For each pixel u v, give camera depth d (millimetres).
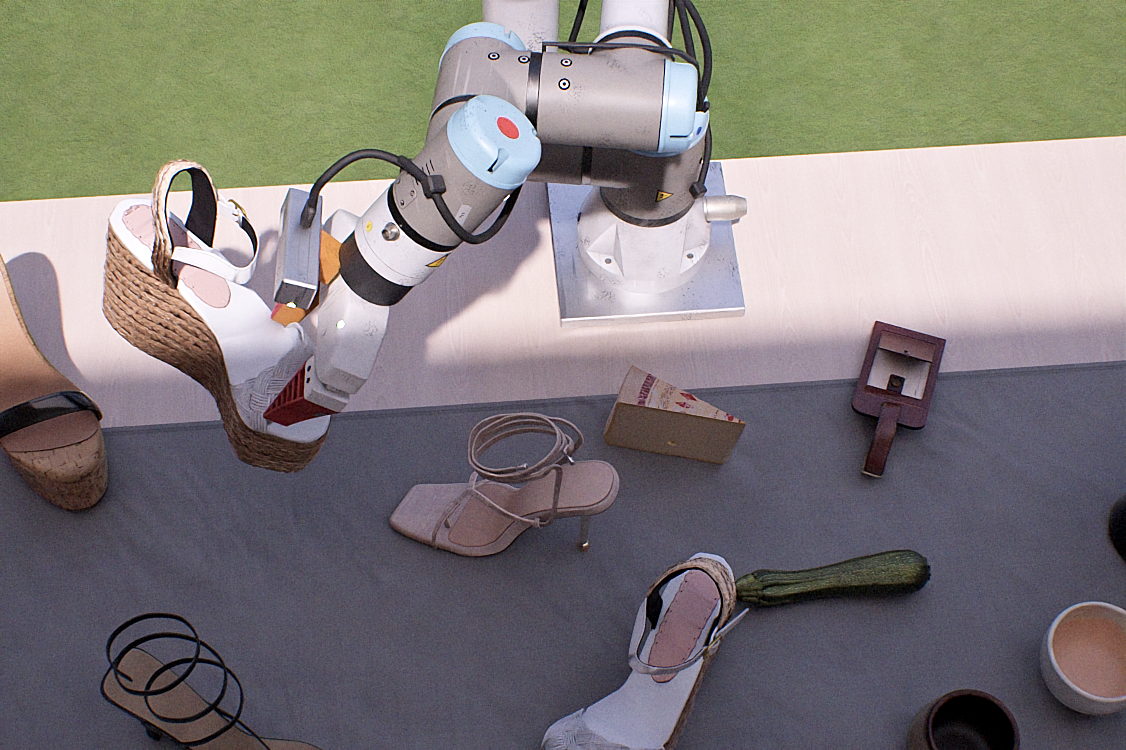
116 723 1441
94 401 1505
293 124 2647
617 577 1514
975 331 1649
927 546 1534
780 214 1715
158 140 2627
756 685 1466
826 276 1678
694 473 1567
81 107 2657
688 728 1446
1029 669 1477
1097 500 1560
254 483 1555
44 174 2592
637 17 1241
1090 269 1687
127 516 1537
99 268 1670
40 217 1699
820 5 2785
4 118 2644
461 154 1124
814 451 1580
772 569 1493
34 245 1682
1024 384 1619
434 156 1142
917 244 1699
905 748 1441
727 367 1625
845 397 1609
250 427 1301
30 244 1683
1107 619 1452
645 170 1515
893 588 1484
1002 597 1510
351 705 1452
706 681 1468
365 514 1541
